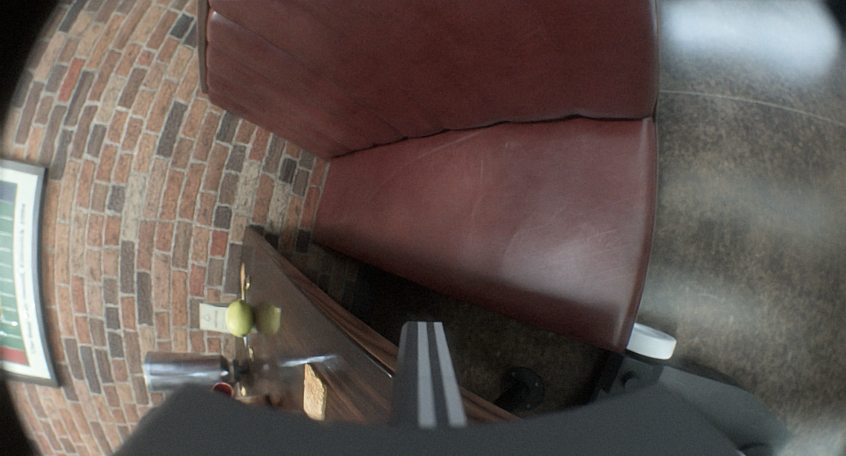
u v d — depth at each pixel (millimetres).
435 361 63
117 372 381
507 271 432
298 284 297
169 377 345
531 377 778
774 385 248
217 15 224
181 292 633
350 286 1267
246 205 807
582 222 359
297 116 610
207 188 671
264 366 403
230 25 254
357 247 756
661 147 590
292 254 999
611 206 331
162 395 532
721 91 421
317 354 232
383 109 503
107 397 316
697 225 508
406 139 673
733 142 416
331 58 352
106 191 353
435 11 231
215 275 742
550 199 399
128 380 416
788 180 281
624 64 208
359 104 523
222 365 479
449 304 1061
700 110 487
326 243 914
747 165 388
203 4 201
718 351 412
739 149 403
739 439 222
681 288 525
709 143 476
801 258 249
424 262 564
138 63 313
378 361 168
